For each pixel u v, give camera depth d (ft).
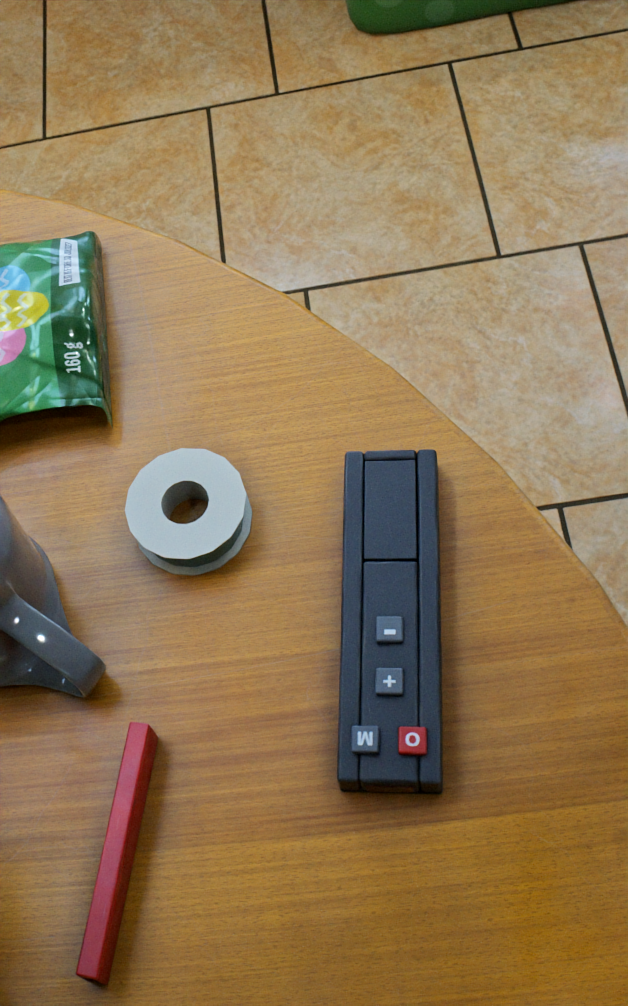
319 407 2.260
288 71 6.071
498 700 1.902
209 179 5.822
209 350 2.384
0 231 2.675
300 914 1.803
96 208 5.892
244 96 6.050
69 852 1.936
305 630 2.041
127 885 1.877
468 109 5.677
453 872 1.782
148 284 2.504
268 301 2.412
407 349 5.081
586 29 5.764
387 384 2.251
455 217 5.372
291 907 1.811
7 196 2.725
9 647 2.057
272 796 1.908
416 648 1.923
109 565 2.192
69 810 1.972
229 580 2.122
